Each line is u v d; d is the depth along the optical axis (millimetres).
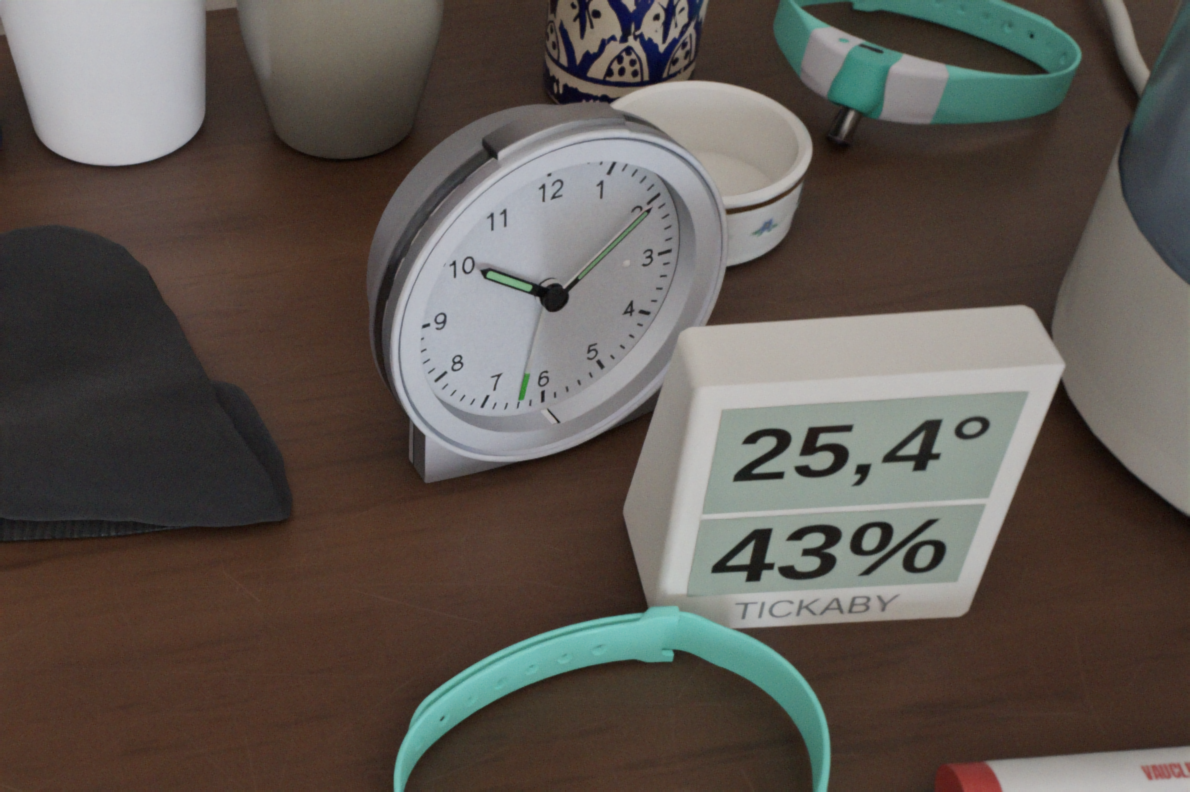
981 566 407
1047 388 365
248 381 490
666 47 562
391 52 533
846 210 542
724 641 400
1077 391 461
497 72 608
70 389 481
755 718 399
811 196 548
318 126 555
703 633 403
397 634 419
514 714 401
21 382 489
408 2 527
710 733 396
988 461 380
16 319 510
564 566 434
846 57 556
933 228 533
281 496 452
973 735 394
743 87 595
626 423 473
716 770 388
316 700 405
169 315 510
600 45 561
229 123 589
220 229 544
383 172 565
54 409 466
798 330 371
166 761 394
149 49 538
